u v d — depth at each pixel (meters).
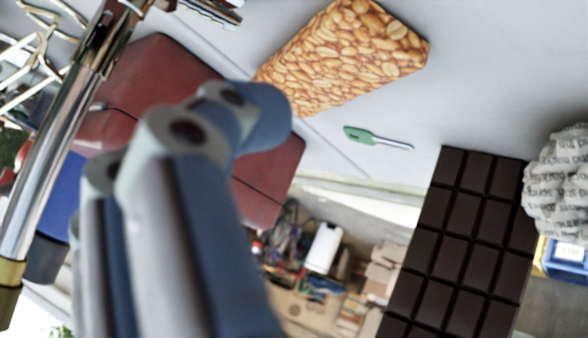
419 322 0.212
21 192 0.124
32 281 0.488
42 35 0.248
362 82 0.187
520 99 0.169
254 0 0.182
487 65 0.158
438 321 0.206
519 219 0.206
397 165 0.315
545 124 0.177
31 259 0.488
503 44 0.142
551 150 0.161
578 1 0.106
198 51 0.260
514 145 0.209
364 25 0.147
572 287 2.282
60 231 0.507
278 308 9.761
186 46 0.260
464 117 0.205
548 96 0.157
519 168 0.217
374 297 6.916
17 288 0.125
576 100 0.150
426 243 0.226
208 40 0.240
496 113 0.188
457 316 0.202
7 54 0.248
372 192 3.386
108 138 0.233
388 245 5.315
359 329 9.394
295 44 0.183
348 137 0.295
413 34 0.155
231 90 0.066
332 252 5.800
